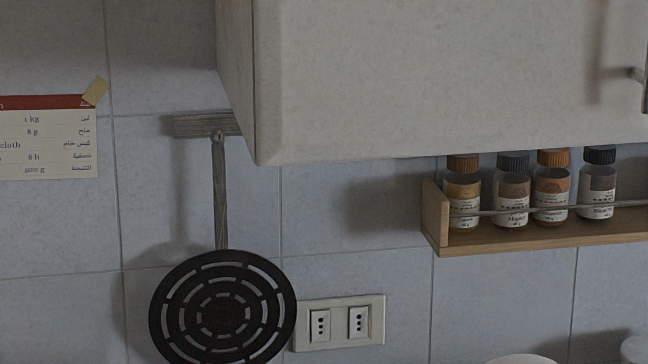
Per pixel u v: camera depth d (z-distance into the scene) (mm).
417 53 1076
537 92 1112
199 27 1386
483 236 1476
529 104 1115
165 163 1437
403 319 1578
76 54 1370
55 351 1498
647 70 1085
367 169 1491
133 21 1369
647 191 1579
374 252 1534
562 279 1603
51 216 1434
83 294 1478
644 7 1102
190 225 1472
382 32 1063
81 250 1457
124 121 1409
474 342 1612
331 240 1516
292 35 1048
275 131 1078
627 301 1635
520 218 1472
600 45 1108
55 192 1424
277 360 1564
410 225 1530
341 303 1541
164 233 1469
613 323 1644
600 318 1637
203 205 1466
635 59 1120
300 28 1047
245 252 1450
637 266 1618
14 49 1354
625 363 1567
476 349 1616
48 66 1369
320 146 1091
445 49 1080
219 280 1506
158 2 1367
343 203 1501
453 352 1611
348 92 1077
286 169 1470
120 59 1382
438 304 1580
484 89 1101
